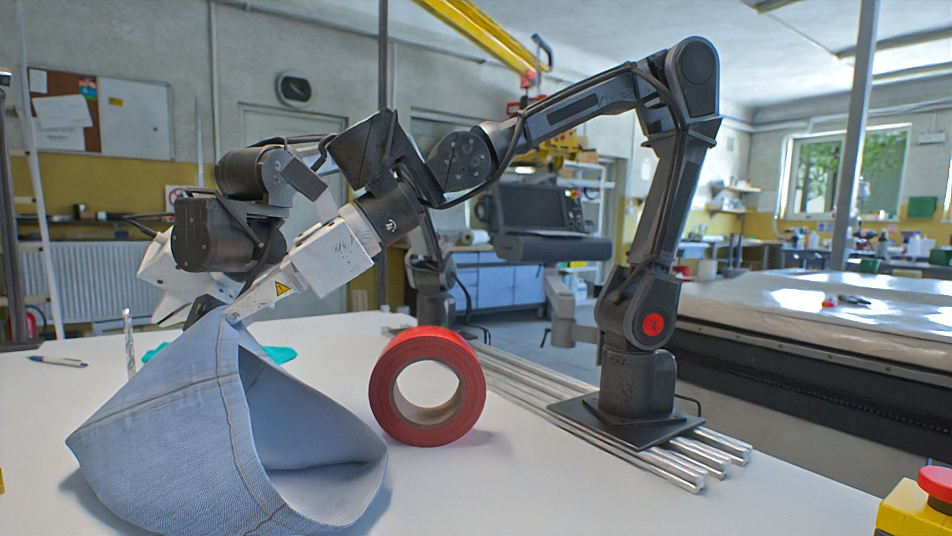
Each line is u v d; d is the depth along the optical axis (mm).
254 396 474
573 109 482
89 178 3366
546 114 477
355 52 4298
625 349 534
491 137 467
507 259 2679
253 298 441
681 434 555
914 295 1534
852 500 436
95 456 395
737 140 8088
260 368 477
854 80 3541
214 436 388
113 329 3518
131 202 3526
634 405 541
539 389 693
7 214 821
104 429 402
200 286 522
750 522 402
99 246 3348
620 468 491
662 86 456
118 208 3486
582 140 5461
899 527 333
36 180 2205
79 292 3320
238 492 347
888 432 1113
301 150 552
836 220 3700
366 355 881
